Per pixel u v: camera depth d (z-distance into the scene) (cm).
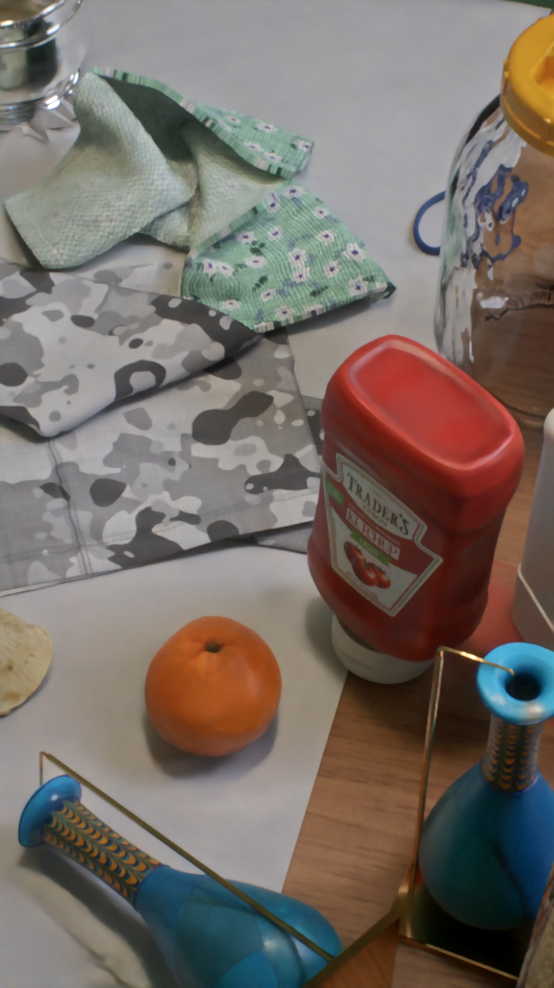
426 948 102.0
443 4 137.2
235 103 132.7
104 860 101.0
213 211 124.5
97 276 123.3
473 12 136.6
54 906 103.0
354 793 106.7
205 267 121.3
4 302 122.4
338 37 135.6
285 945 95.3
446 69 134.3
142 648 111.1
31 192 127.6
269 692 105.4
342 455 101.0
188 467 116.8
